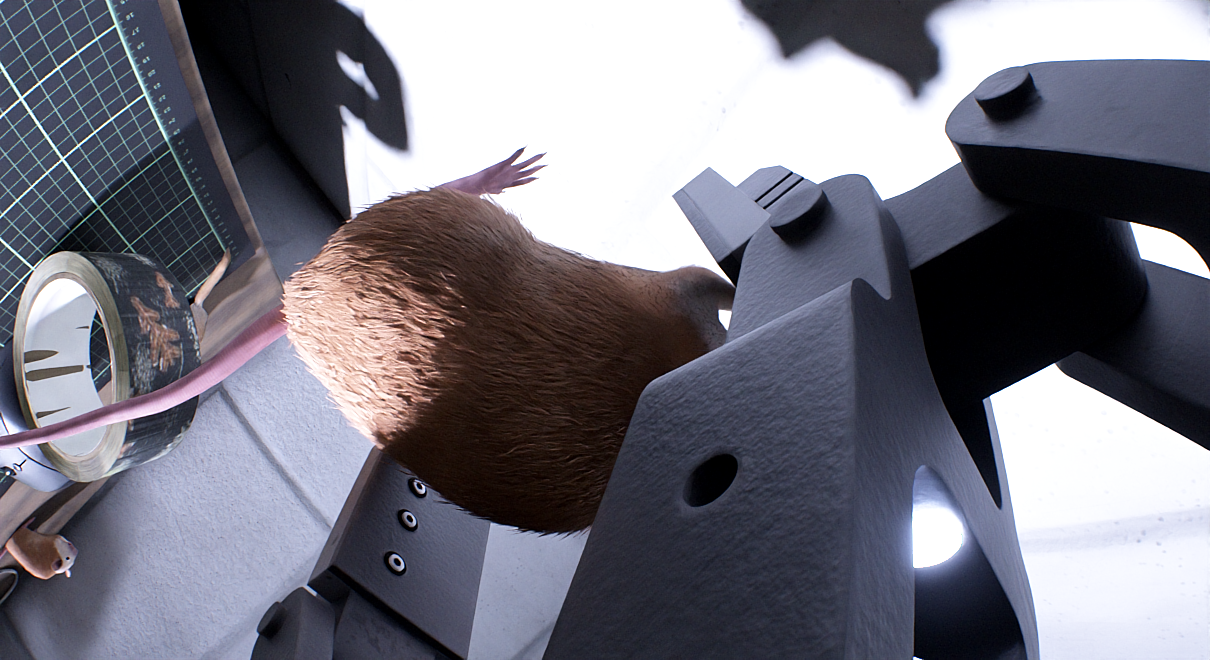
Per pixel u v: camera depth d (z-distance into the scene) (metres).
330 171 0.565
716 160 0.213
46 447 0.236
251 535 0.537
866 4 0.134
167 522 0.511
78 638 0.439
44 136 0.182
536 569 0.612
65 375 0.266
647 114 0.220
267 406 0.574
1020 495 0.200
